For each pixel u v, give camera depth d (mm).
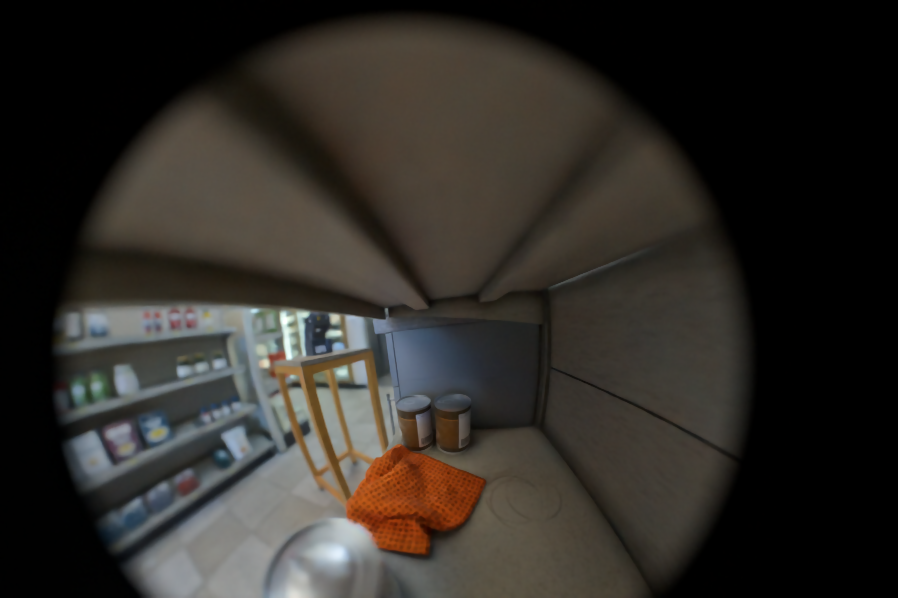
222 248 54
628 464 85
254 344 967
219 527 385
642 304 76
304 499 684
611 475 103
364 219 65
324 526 92
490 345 333
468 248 113
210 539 308
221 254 58
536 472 197
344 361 558
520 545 106
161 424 383
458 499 188
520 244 99
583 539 79
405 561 116
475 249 115
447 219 77
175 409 588
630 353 98
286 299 125
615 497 87
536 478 186
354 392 2594
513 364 325
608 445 119
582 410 178
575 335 192
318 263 109
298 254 89
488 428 369
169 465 461
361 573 59
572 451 189
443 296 300
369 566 64
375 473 224
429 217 75
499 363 334
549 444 245
